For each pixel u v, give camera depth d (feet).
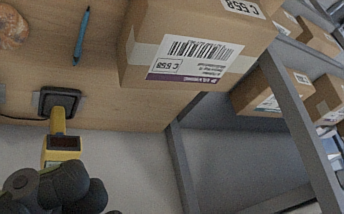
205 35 1.194
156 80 1.414
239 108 2.327
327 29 3.944
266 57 1.669
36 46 1.371
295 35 3.341
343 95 2.473
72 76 1.667
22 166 1.855
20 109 1.830
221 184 2.761
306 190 1.429
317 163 1.284
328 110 2.486
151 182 2.366
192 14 1.067
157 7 0.999
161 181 2.424
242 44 1.306
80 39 1.379
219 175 2.817
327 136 11.313
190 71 1.415
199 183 2.627
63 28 1.320
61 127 1.720
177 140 2.626
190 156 2.764
